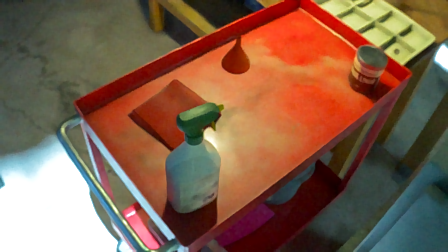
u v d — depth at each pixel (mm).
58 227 1611
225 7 2134
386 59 1071
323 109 1072
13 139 1856
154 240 1447
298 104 1075
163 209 856
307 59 1189
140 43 2349
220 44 1194
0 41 2280
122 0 2601
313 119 1048
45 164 1792
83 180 1764
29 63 2181
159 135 965
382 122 1268
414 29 1326
